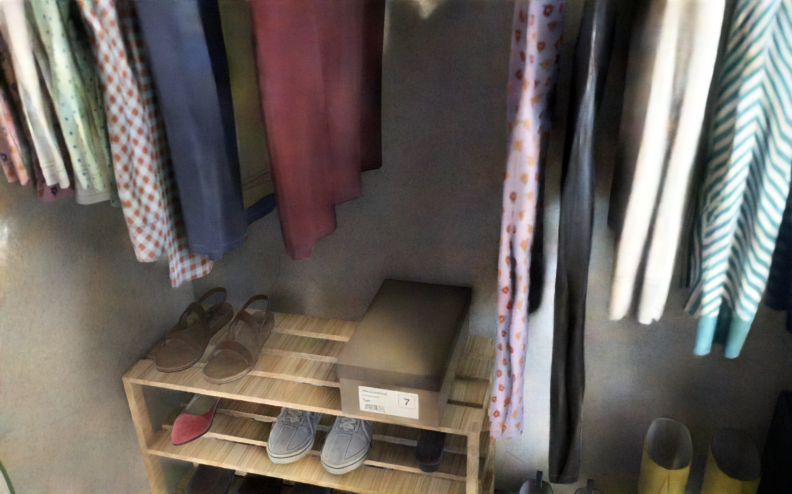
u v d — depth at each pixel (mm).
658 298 879
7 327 1150
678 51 719
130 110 930
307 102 903
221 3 900
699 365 1427
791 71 677
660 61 715
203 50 911
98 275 1359
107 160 1004
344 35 1005
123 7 884
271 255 1594
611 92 1235
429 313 1369
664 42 704
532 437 1626
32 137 984
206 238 981
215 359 1430
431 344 1273
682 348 1420
